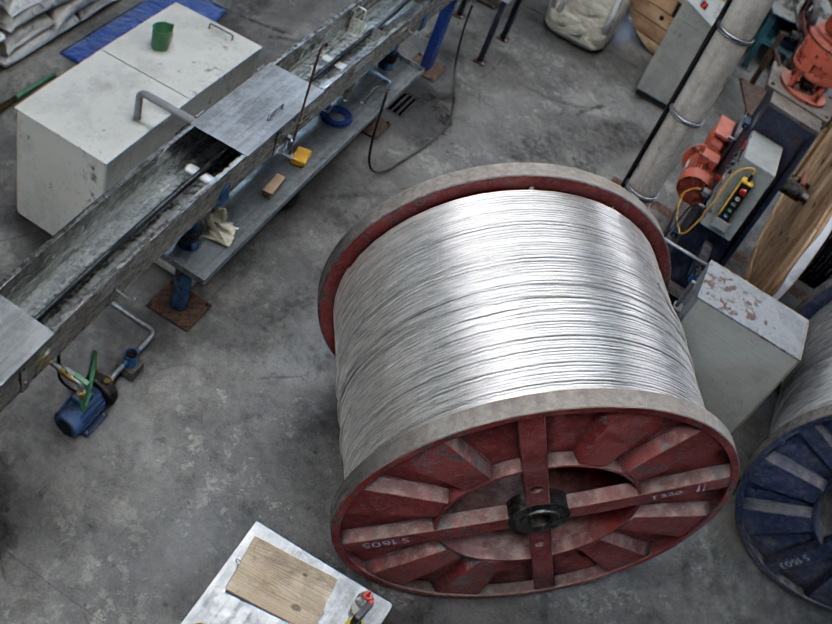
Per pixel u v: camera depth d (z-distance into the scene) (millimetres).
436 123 6359
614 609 4368
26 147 4365
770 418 5517
